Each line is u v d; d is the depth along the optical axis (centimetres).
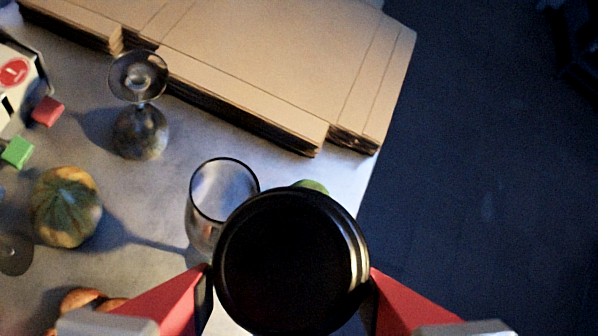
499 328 9.8
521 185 185.9
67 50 56.7
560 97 226.1
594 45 208.3
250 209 16.8
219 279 16.5
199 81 54.4
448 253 160.6
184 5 59.6
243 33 59.7
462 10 233.9
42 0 54.3
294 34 61.9
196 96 56.3
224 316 47.1
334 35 63.8
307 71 59.3
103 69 56.8
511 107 207.3
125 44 59.5
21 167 45.0
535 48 240.6
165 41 56.0
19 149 45.2
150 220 49.7
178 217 50.8
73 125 52.1
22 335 39.5
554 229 180.3
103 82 55.9
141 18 56.8
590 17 212.8
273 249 16.5
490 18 239.3
